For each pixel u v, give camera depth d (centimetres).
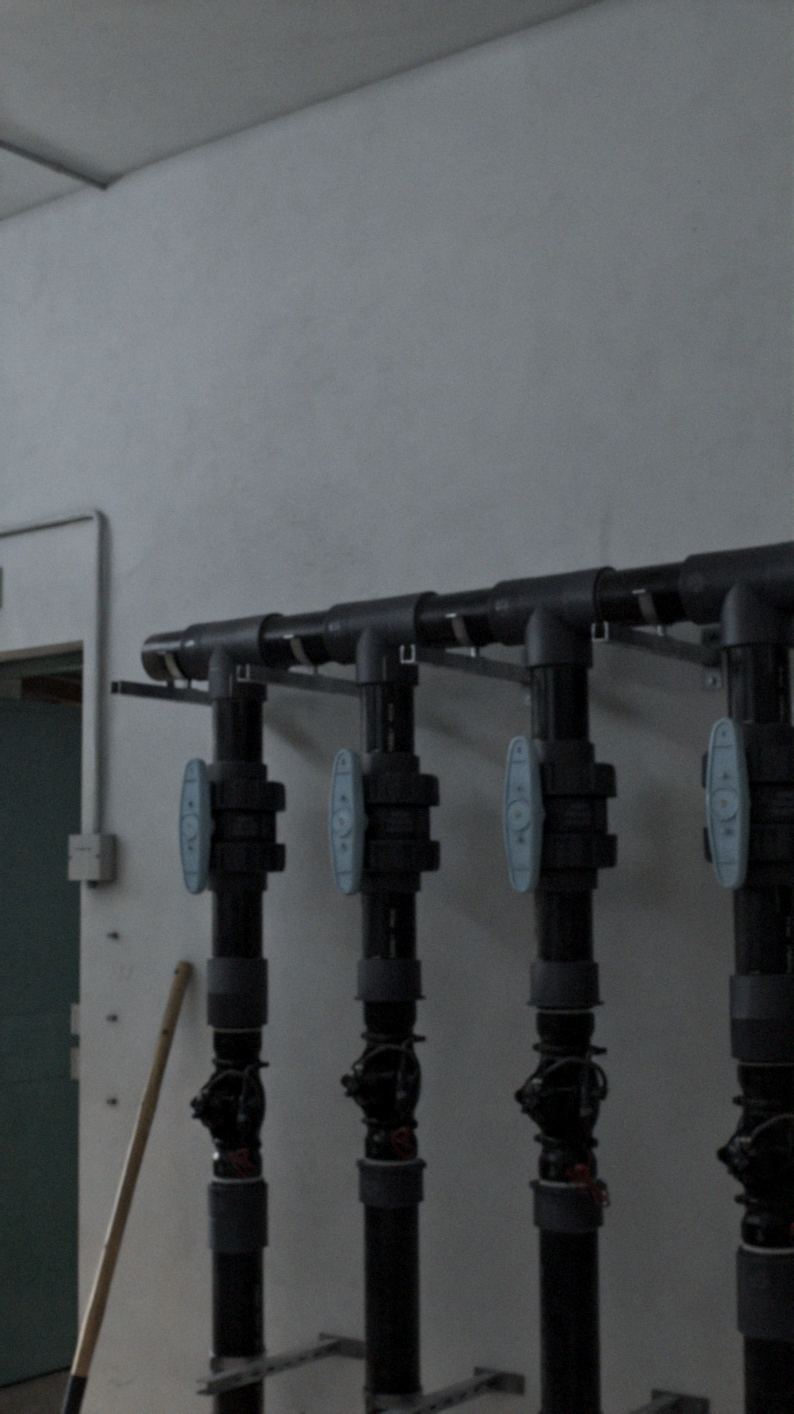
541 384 361.6
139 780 423.4
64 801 547.2
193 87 397.6
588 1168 305.4
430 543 375.7
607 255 354.4
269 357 409.1
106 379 442.9
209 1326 395.4
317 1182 379.8
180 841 365.0
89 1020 427.1
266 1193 365.5
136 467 433.3
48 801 541.7
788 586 296.0
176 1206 404.6
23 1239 519.8
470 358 373.3
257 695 374.4
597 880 323.6
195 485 420.3
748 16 338.9
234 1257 360.3
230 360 416.7
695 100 344.7
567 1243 312.5
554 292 361.5
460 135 380.1
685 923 331.2
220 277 421.2
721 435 335.2
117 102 404.6
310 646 361.1
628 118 354.0
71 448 448.7
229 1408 357.0
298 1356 360.7
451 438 374.6
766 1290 287.1
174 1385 400.4
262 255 413.3
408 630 344.4
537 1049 324.4
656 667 339.7
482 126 376.6
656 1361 326.9
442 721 369.8
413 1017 344.4
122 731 428.4
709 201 340.9
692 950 329.8
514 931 354.4
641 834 338.6
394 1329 334.8
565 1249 312.4
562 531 355.5
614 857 320.9
